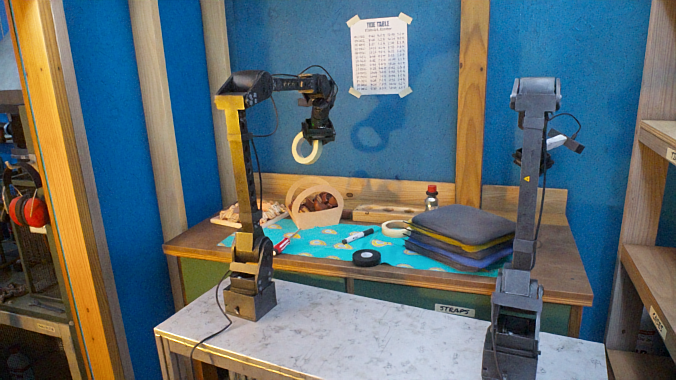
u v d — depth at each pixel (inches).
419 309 44.27
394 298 52.92
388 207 67.10
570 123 63.39
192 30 70.81
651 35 47.25
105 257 52.91
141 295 63.76
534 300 33.12
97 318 52.88
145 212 63.64
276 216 67.57
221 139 77.88
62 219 50.07
